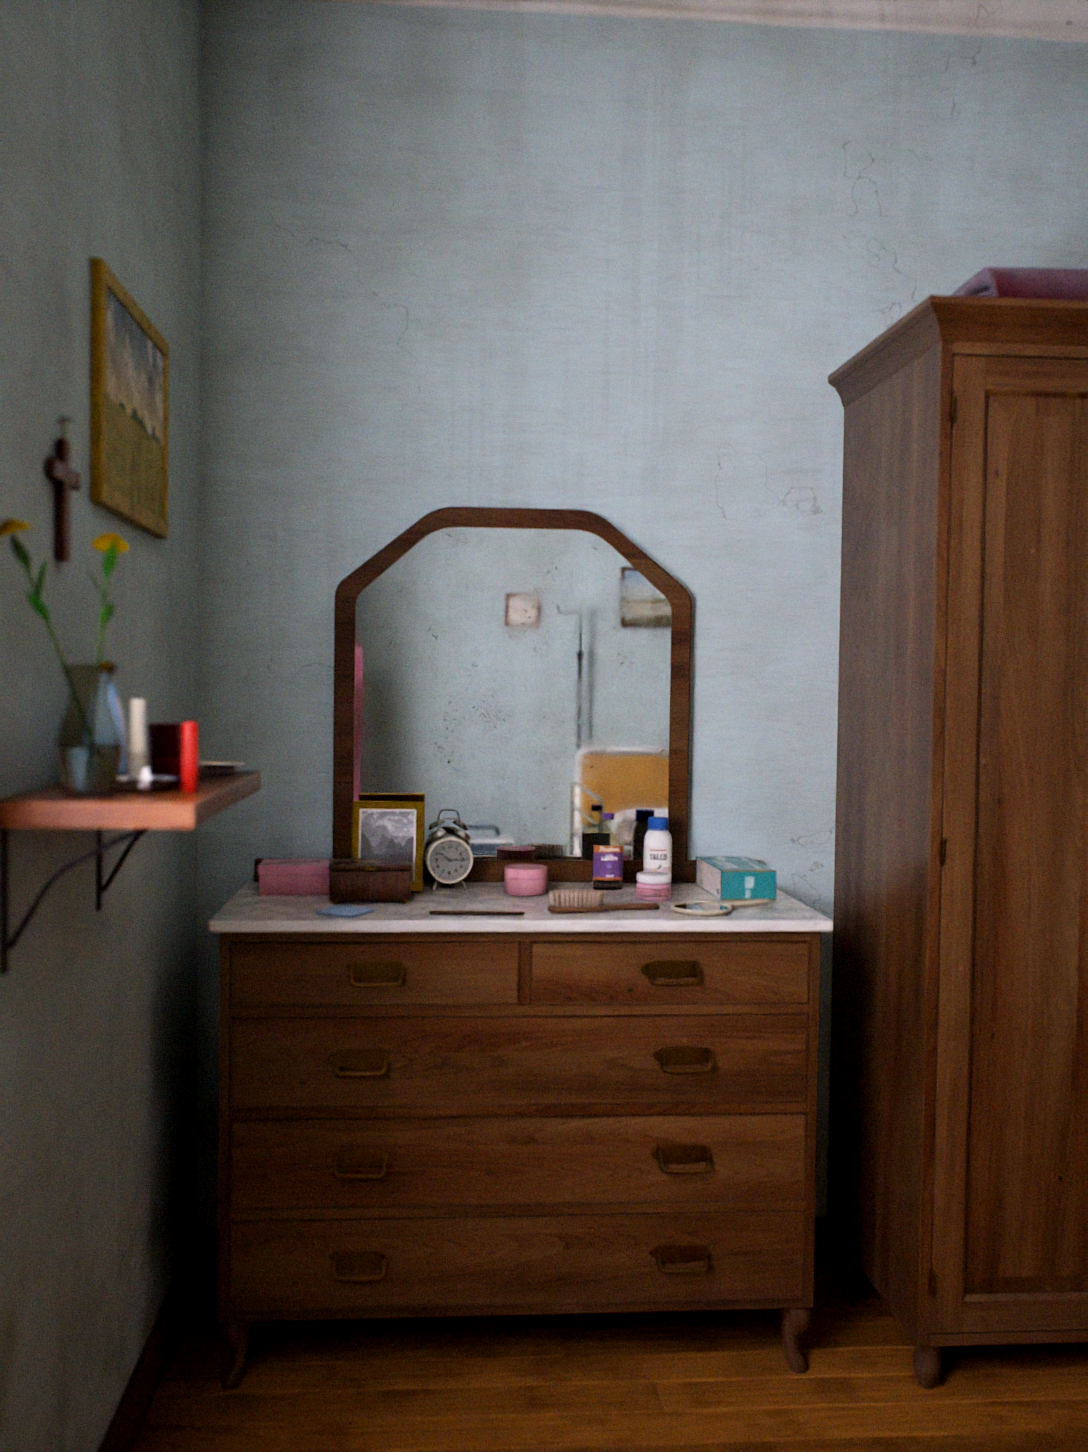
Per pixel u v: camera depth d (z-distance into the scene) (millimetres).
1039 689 2375
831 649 2919
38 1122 1701
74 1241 1879
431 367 2827
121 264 2096
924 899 2390
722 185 2862
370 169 2802
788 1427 2289
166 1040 2516
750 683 2907
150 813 1492
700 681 2898
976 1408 2358
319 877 2630
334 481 2820
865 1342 2592
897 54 2882
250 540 2811
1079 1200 2417
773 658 2909
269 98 2780
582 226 2842
